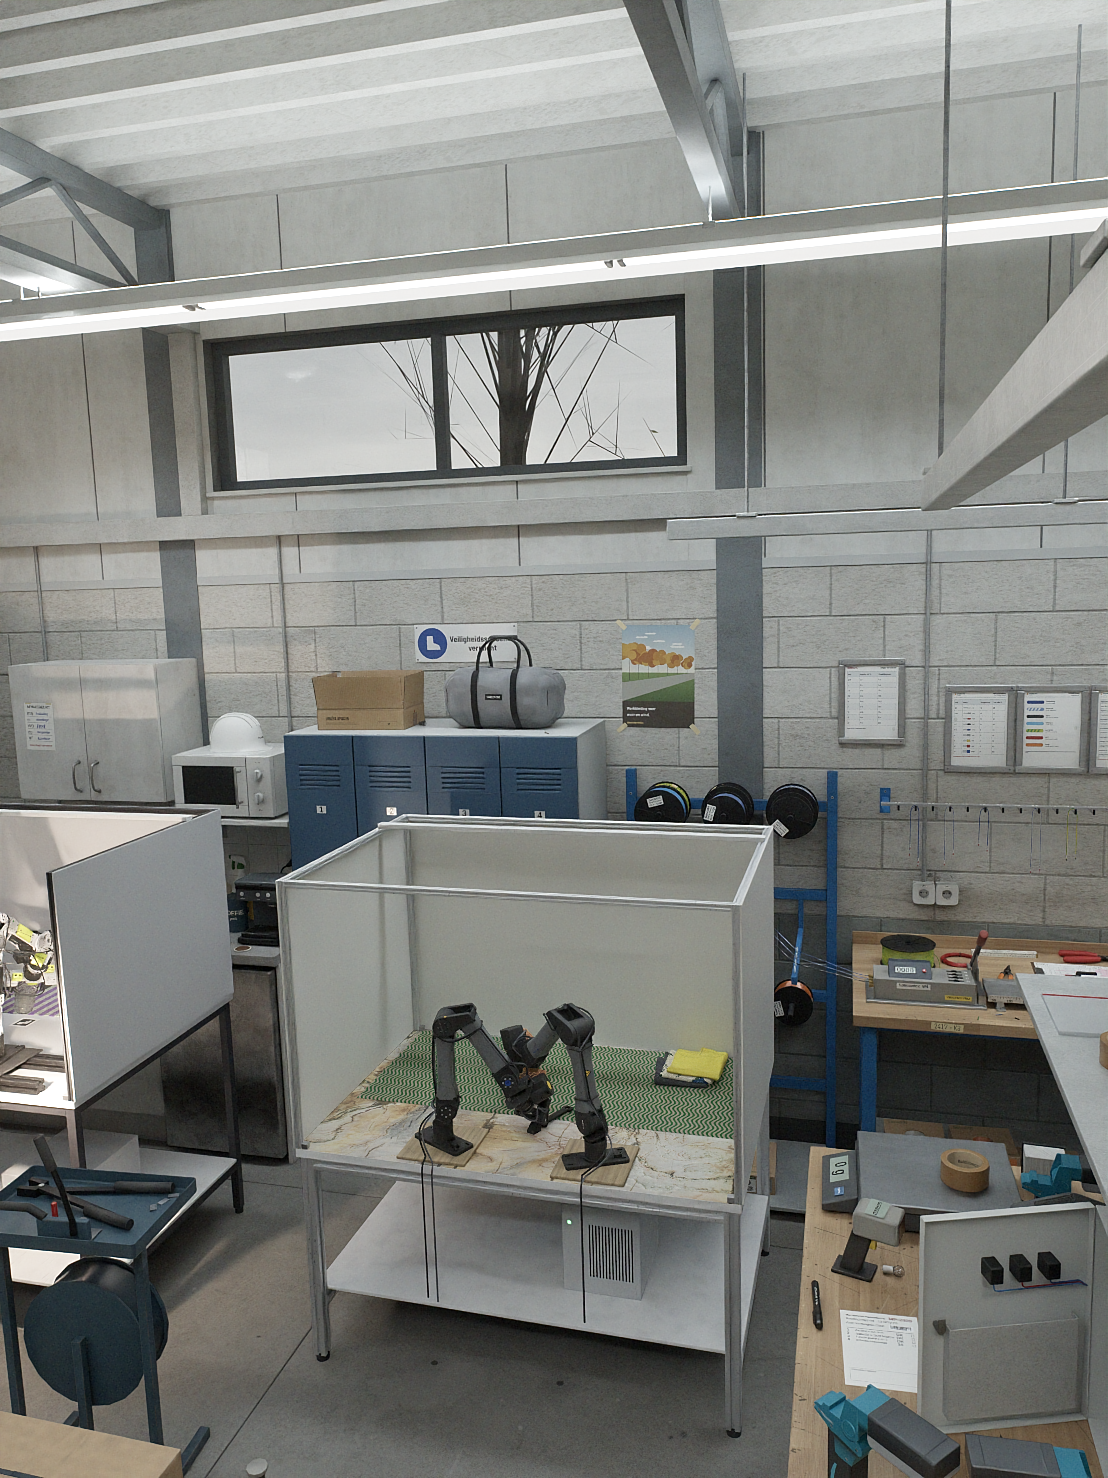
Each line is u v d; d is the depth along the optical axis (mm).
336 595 4792
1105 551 3998
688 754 4498
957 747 4224
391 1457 3034
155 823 4130
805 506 4189
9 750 5342
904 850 4334
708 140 3017
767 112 4016
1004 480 4001
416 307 4520
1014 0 3331
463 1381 3314
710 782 4492
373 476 4745
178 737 4870
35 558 5129
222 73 3508
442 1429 3128
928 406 4083
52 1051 3669
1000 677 4154
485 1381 3311
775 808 4173
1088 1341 1902
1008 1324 1899
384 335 4643
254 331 4714
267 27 3228
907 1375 2039
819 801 4336
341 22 3358
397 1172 3242
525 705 4233
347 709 4701
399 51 3398
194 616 4976
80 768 4860
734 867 3756
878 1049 4472
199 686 5020
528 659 4613
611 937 3914
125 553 5026
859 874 4392
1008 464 1350
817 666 4318
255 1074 4526
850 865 4396
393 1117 3492
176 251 4752
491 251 3531
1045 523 3556
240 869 5003
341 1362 3411
